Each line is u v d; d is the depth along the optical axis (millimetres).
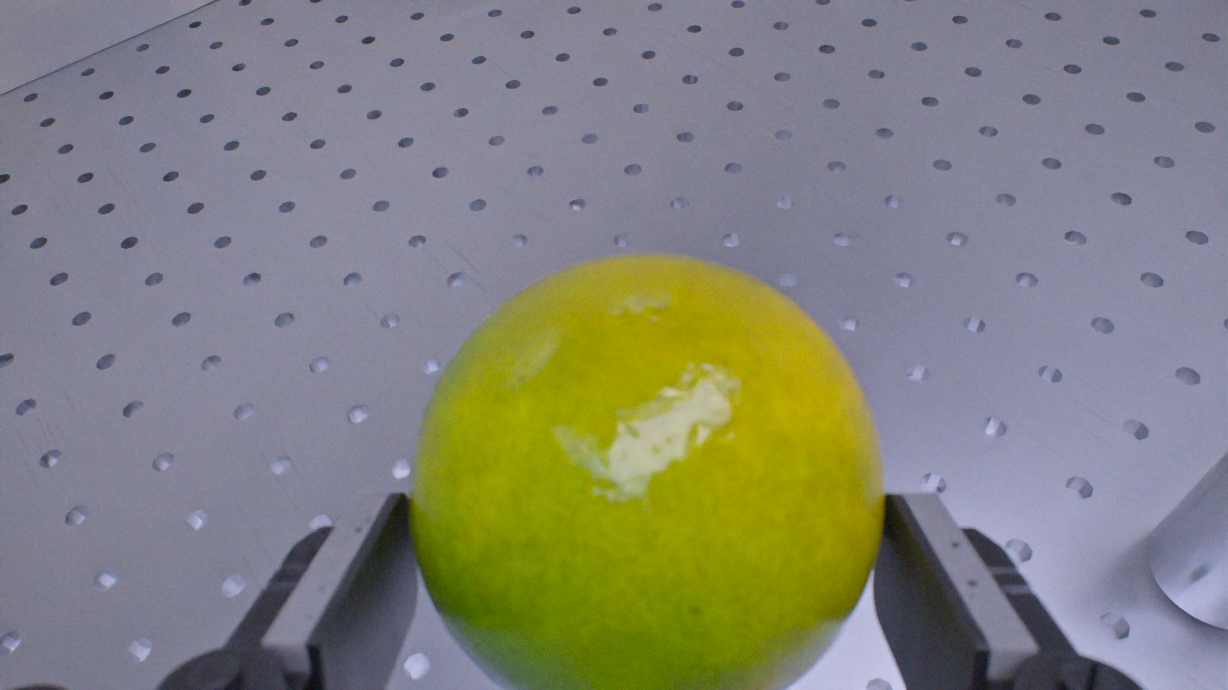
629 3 743
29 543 463
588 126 643
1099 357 476
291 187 629
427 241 581
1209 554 352
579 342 105
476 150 637
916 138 602
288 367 523
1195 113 592
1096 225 536
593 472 97
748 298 113
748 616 100
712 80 664
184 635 422
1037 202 553
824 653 114
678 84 665
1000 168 575
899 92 635
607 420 99
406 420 491
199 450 491
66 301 576
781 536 99
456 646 407
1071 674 83
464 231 584
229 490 472
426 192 612
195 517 469
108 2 753
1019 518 422
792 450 101
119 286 580
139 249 602
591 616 99
